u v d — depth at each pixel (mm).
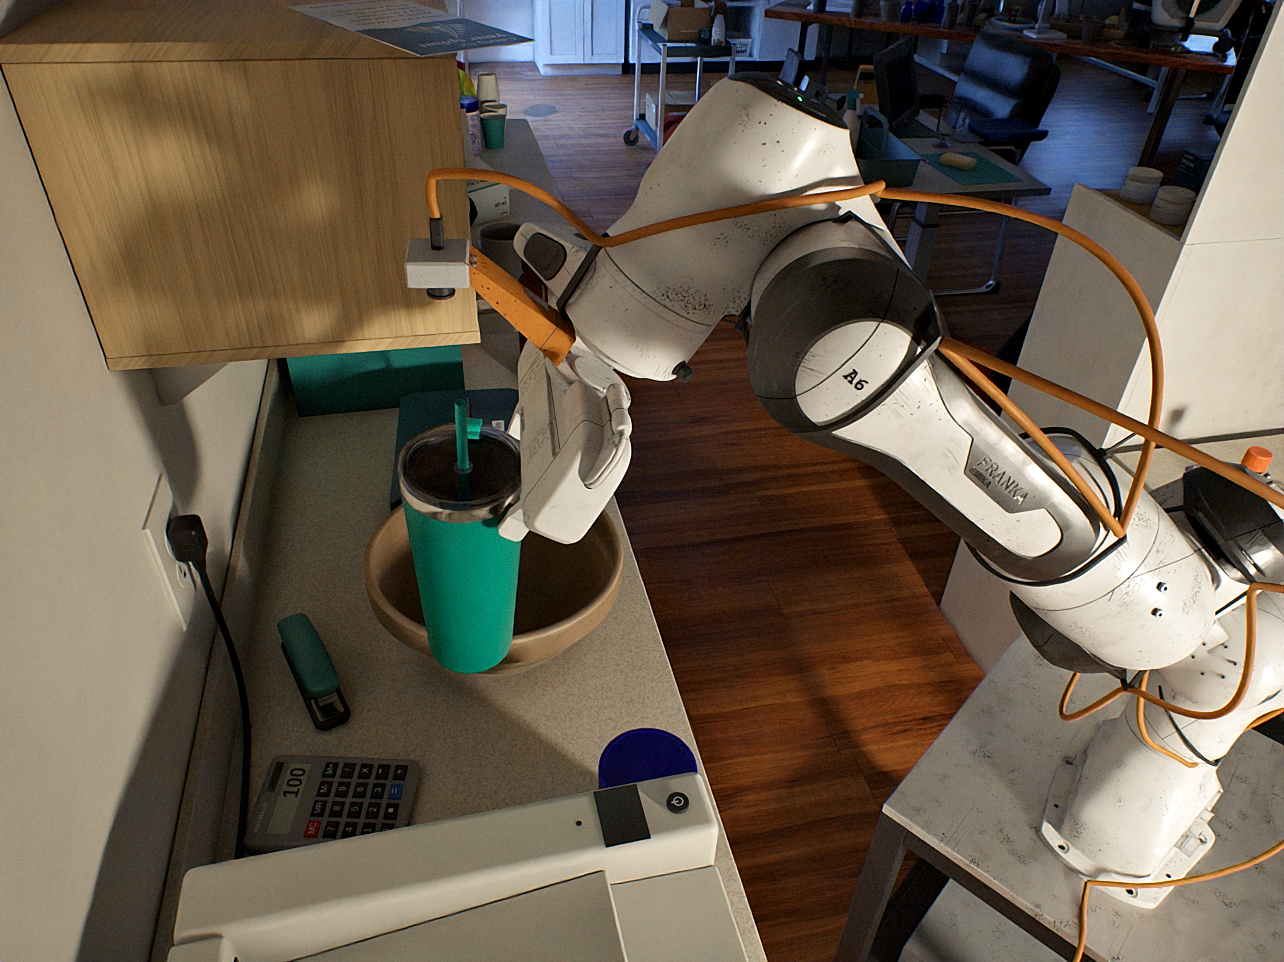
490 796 902
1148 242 1577
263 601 1107
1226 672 714
